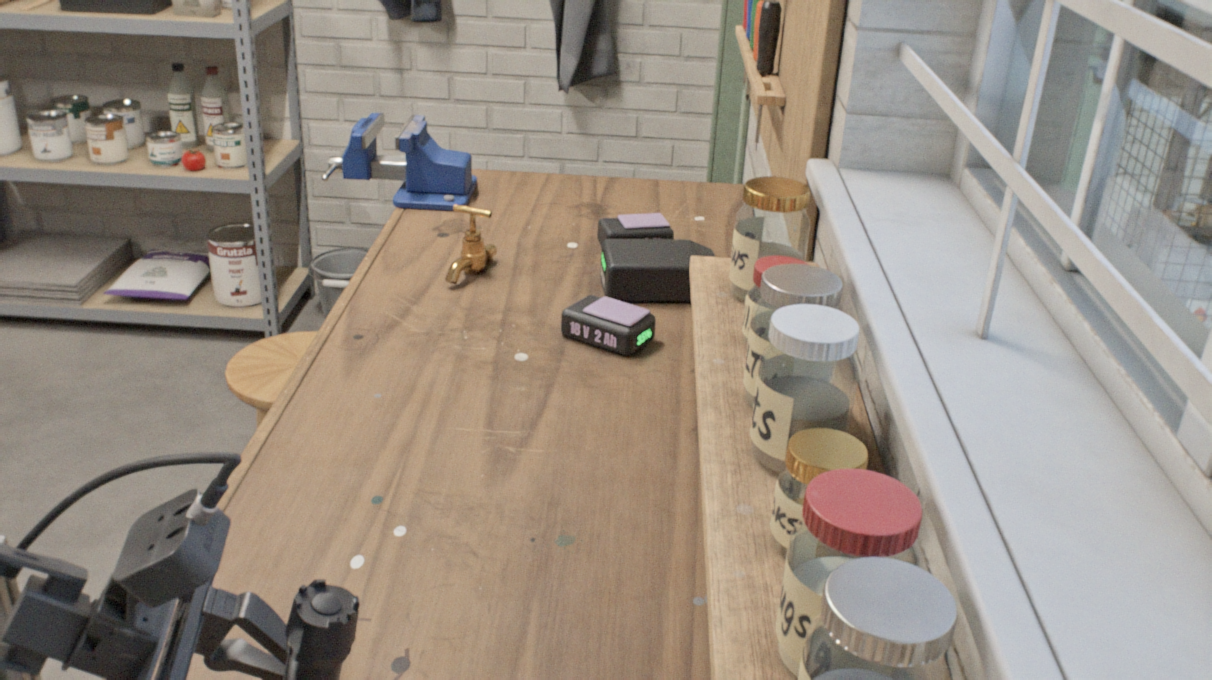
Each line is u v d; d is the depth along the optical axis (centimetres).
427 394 136.3
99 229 365.0
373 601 102.0
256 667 65.1
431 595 103.1
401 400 134.8
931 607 55.0
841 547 61.3
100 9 295.7
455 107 340.6
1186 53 52.7
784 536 76.2
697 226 192.1
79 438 287.0
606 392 138.7
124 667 58.4
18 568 60.1
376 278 166.7
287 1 323.9
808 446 75.2
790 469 74.8
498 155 346.8
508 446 126.6
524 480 120.6
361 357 144.1
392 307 157.9
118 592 56.8
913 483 81.0
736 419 94.1
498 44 331.2
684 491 120.1
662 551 110.5
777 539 77.0
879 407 93.4
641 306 161.8
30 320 345.7
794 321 83.6
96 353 328.4
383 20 329.7
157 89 342.6
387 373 140.6
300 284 355.0
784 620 65.9
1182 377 51.3
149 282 335.4
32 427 290.6
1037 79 74.4
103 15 294.5
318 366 141.5
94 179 314.3
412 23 329.7
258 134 306.1
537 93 337.3
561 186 207.7
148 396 307.6
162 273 338.8
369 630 98.5
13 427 290.2
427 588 104.0
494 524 113.3
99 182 314.6
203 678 92.4
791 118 143.4
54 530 252.3
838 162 119.7
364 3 327.8
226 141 314.4
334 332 150.2
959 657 67.6
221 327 333.7
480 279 168.0
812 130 125.3
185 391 310.9
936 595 55.8
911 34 113.1
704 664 96.5
